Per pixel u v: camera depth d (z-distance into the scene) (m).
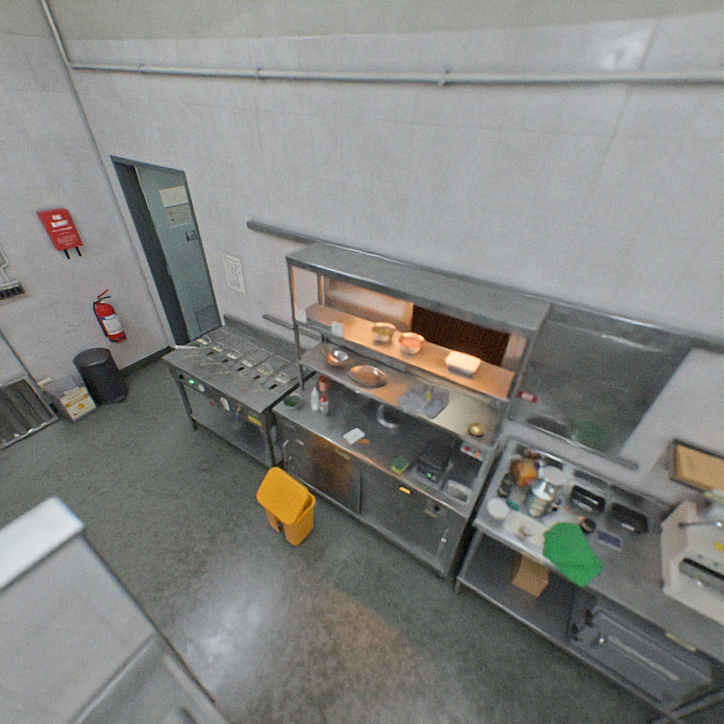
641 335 1.543
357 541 2.622
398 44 1.546
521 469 1.990
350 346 2.559
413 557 2.545
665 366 1.552
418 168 1.742
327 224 2.196
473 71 1.450
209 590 2.348
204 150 2.460
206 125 2.343
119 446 3.250
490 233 1.705
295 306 2.233
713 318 1.419
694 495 1.791
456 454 2.202
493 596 2.170
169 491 2.904
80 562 0.980
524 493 1.920
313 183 2.109
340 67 1.718
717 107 1.167
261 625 2.205
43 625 0.958
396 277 1.838
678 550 1.633
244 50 1.947
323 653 2.107
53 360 3.411
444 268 1.917
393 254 2.045
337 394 2.606
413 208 1.851
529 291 1.737
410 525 2.322
